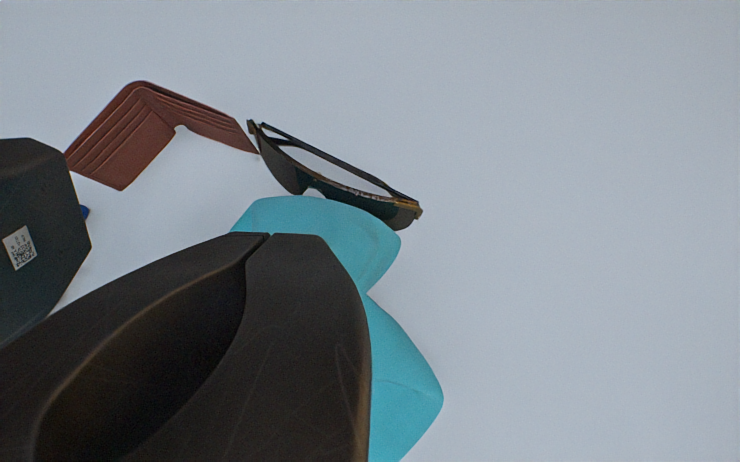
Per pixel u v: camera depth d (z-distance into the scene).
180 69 0.292
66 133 0.276
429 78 0.300
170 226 0.263
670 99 0.305
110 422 0.057
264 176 0.274
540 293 0.263
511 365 0.251
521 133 0.292
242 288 0.089
